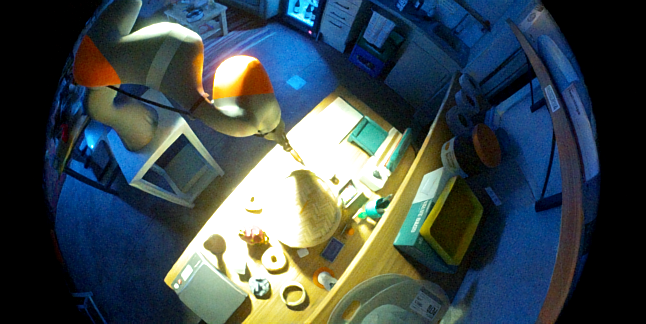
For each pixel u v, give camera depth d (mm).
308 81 1979
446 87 1584
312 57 2095
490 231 346
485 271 288
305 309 663
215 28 1815
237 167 1596
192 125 1602
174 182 1217
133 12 164
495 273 260
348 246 766
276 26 2162
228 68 341
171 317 1092
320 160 841
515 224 283
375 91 2131
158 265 1210
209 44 1885
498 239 308
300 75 1983
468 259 341
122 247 1135
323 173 814
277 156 808
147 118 654
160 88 277
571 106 67
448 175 309
